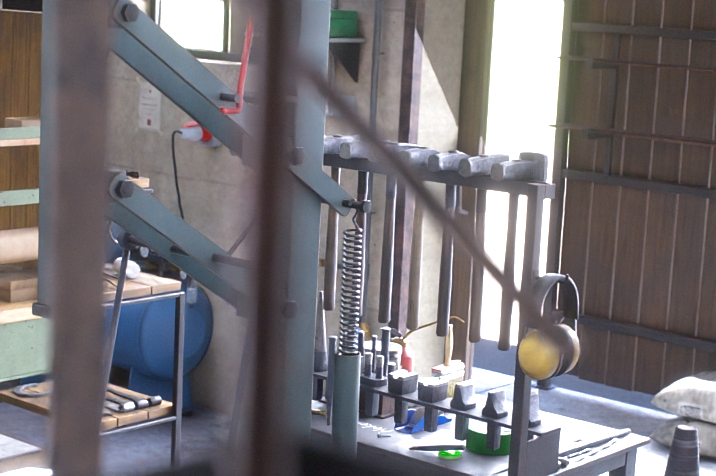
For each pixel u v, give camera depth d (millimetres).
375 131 576
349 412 3217
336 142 3346
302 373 3183
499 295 545
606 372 7126
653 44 6814
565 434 3497
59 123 671
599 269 7099
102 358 709
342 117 581
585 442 3391
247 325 326
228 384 6584
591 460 3314
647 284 6946
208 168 6540
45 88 2670
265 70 317
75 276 690
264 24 315
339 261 6122
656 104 6833
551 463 3200
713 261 6727
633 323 7011
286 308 327
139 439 6186
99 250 699
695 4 6666
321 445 403
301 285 3142
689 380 6393
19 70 4587
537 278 3046
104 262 702
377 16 5812
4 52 4625
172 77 2925
